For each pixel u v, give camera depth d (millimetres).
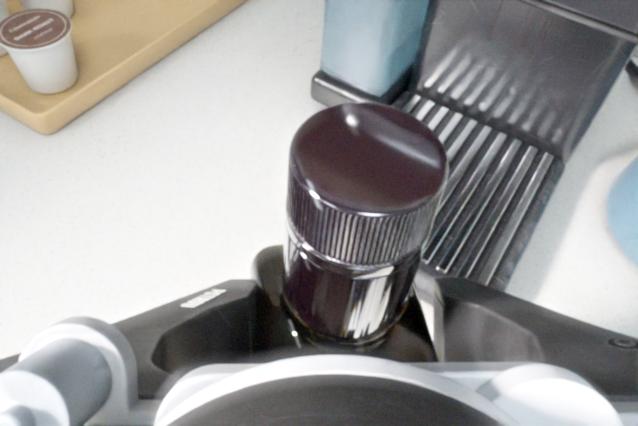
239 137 400
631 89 469
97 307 308
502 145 373
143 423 79
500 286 303
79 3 486
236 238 344
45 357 71
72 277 318
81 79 423
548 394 56
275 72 450
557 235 363
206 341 129
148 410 79
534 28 324
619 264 352
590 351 98
